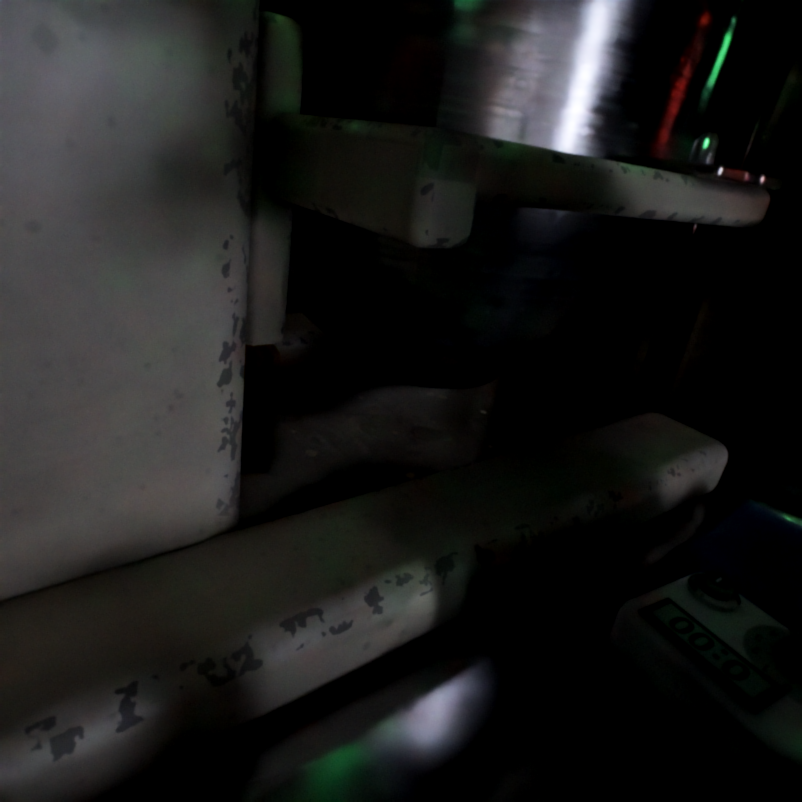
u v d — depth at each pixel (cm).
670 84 28.1
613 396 255.5
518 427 54.0
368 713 24.7
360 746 23.3
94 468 21.6
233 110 19.7
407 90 26.1
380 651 25.8
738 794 23.9
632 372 200.5
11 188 16.6
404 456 45.9
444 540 28.6
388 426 50.4
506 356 37.5
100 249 18.7
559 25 24.8
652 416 47.9
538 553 31.4
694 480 41.9
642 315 239.2
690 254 178.8
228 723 21.5
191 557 24.9
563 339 39.1
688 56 28.0
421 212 16.8
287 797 21.2
